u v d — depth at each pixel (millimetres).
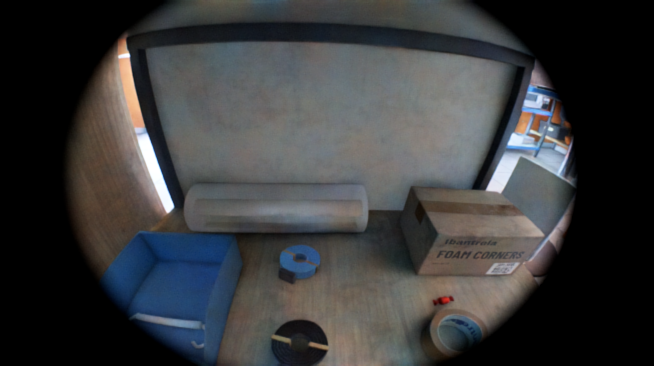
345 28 412
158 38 408
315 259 467
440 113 550
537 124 2297
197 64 480
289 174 646
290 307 384
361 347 317
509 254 403
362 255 513
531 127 2321
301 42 462
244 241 542
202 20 361
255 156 613
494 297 392
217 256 454
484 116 552
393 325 353
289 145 596
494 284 424
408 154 613
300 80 507
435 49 430
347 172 644
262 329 341
